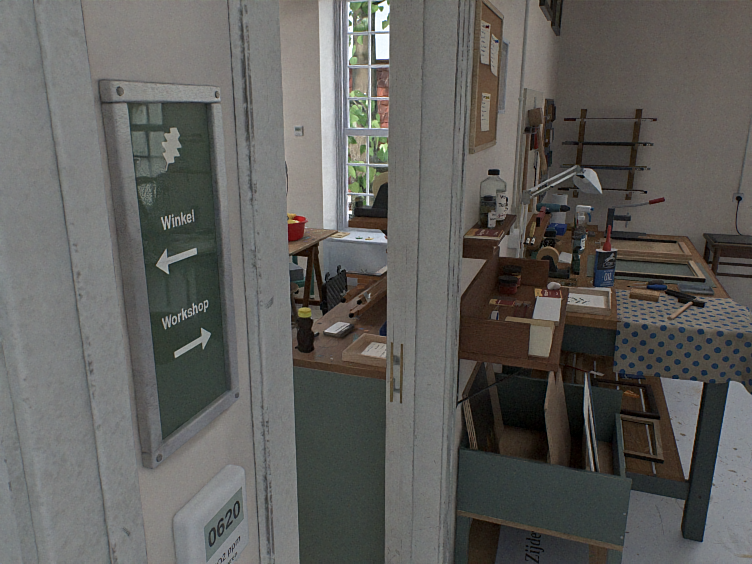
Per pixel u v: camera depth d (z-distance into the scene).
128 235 0.427
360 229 6.189
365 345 2.054
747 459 3.048
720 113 4.585
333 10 5.659
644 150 4.812
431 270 1.548
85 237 0.379
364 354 1.916
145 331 0.452
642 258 3.159
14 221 0.338
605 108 4.825
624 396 3.123
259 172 0.570
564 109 4.924
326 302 4.402
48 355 0.368
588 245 3.554
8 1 0.324
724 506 2.692
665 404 3.043
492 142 1.933
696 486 2.417
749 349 2.188
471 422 1.939
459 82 1.416
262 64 0.558
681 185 4.791
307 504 2.098
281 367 0.665
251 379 0.626
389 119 1.492
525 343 1.643
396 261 1.573
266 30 0.571
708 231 4.813
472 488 1.949
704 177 4.726
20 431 0.366
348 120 6.012
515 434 2.444
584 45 4.761
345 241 5.825
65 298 0.376
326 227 5.966
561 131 4.973
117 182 0.417
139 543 0.456
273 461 0.654
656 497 2.747
